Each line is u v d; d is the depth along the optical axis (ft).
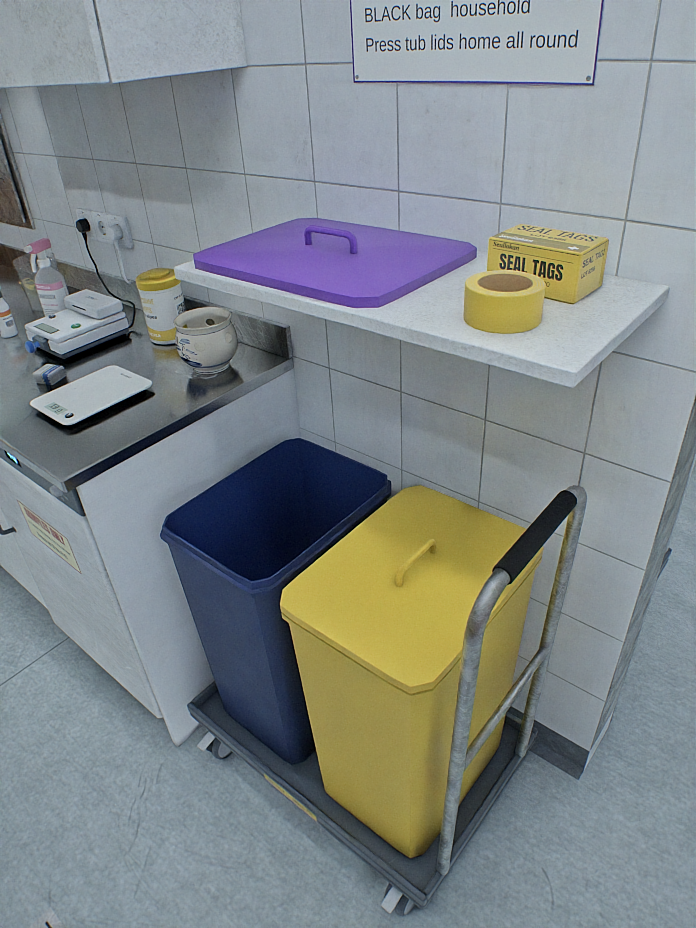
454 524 3.886
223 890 4.544
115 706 5.888
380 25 3.233
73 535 4.433
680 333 3.022
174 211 5.075
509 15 2.820
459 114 3.208
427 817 3.925
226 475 4.855
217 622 4.254
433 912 4.355
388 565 3.629
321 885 4.543
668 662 5.938
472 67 3.042
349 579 3.555
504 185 3.239
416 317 2.776
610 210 2.962
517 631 3.954
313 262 3.293
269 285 3.190
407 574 3.562
